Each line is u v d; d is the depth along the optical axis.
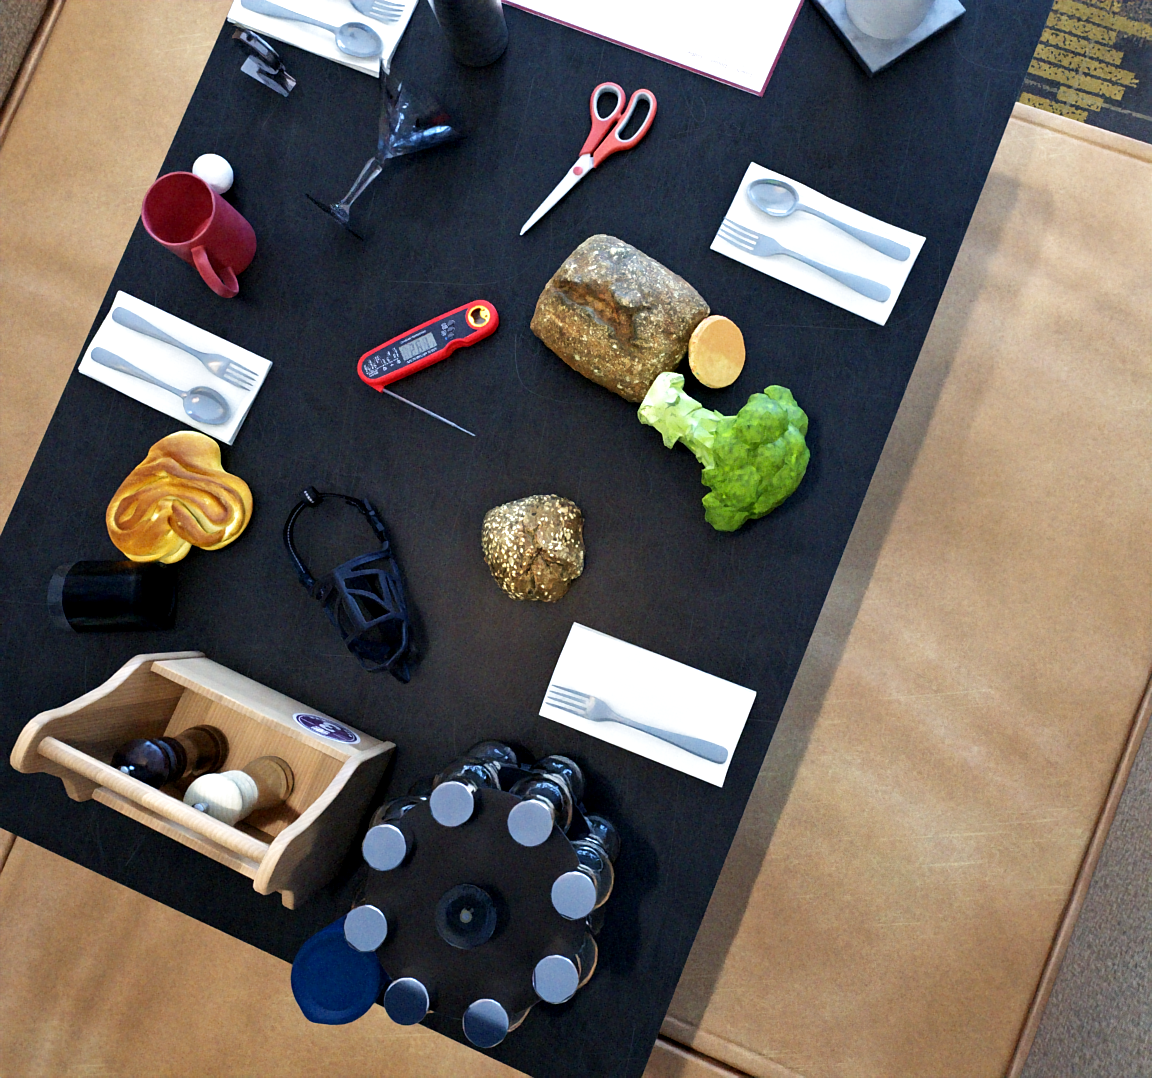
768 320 0.973
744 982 1.206
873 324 0.963
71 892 1.297
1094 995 1.050
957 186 0.968
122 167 1.391
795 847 1.214
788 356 0.968
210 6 1.405
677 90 1.005
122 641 1.006
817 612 0.941
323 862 0.878
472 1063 1.227
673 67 1.008
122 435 1.028
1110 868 1.119
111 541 1.018
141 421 1.027
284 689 0.985
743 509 0.863
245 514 0.993
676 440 0.903
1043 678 1.204
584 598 0.964
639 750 0.941
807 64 0.995
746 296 0.978
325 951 0.833
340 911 0.958
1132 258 1.245
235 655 0.993
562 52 1.021
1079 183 1.258
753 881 1.214
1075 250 1.252
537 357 0.993
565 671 0.954
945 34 0.984
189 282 1.037
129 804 0.887
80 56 1.414
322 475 1.003
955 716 1.210
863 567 1.240
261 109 1.048
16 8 1.355
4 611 1.022
